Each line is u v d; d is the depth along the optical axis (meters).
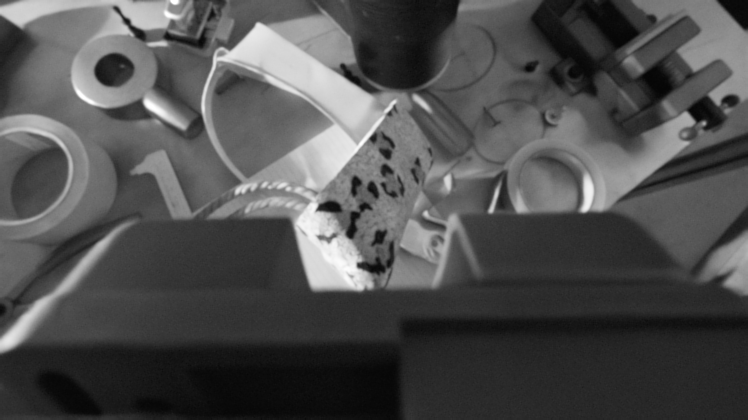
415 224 0.368
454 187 0.370
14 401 0.310
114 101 0.352
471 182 0.397
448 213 0.388
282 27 0.414
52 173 0.364
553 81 0.429
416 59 0.333
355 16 0.304
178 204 0.363
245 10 0.415
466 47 0.428
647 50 0.372
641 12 0.420
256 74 0.388
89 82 0.354
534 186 0.401
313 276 0.364
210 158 0.379
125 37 0.365
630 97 0.397
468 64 0.424
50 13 0.396
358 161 0.137
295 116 0.395
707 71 0.378
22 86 0.378
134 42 0.365
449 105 0.412
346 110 0.314
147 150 0.376
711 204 1.369
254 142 0.386
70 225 0.327
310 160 0.386
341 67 0.362
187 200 0.369
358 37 0.328
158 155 0.372
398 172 0.152
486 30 0.435
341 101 0.314
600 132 0.421
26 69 0.382
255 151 0.384
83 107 0.379
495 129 0.411
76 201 0.317
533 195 0.399
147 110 0.361
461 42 0.429
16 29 0.373
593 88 0.424
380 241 0.132
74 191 0.318
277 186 0.353
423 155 0.176
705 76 0.376
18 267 0.345
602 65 0.399
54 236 0.327
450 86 0.417
